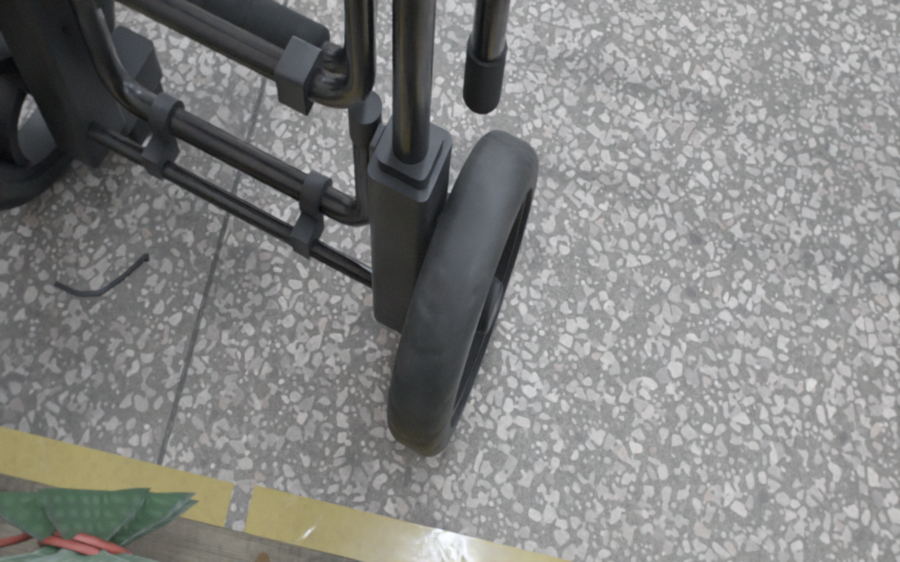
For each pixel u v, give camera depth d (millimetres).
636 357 717
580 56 825
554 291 734
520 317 724
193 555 511
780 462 693
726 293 744
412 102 468
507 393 699
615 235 758
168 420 672
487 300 603
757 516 676
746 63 835
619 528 665
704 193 779
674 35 842
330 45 550
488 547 653
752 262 757
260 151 638
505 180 550
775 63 837
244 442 670
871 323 743
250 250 729
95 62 620
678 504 675
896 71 844
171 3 512
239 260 725
